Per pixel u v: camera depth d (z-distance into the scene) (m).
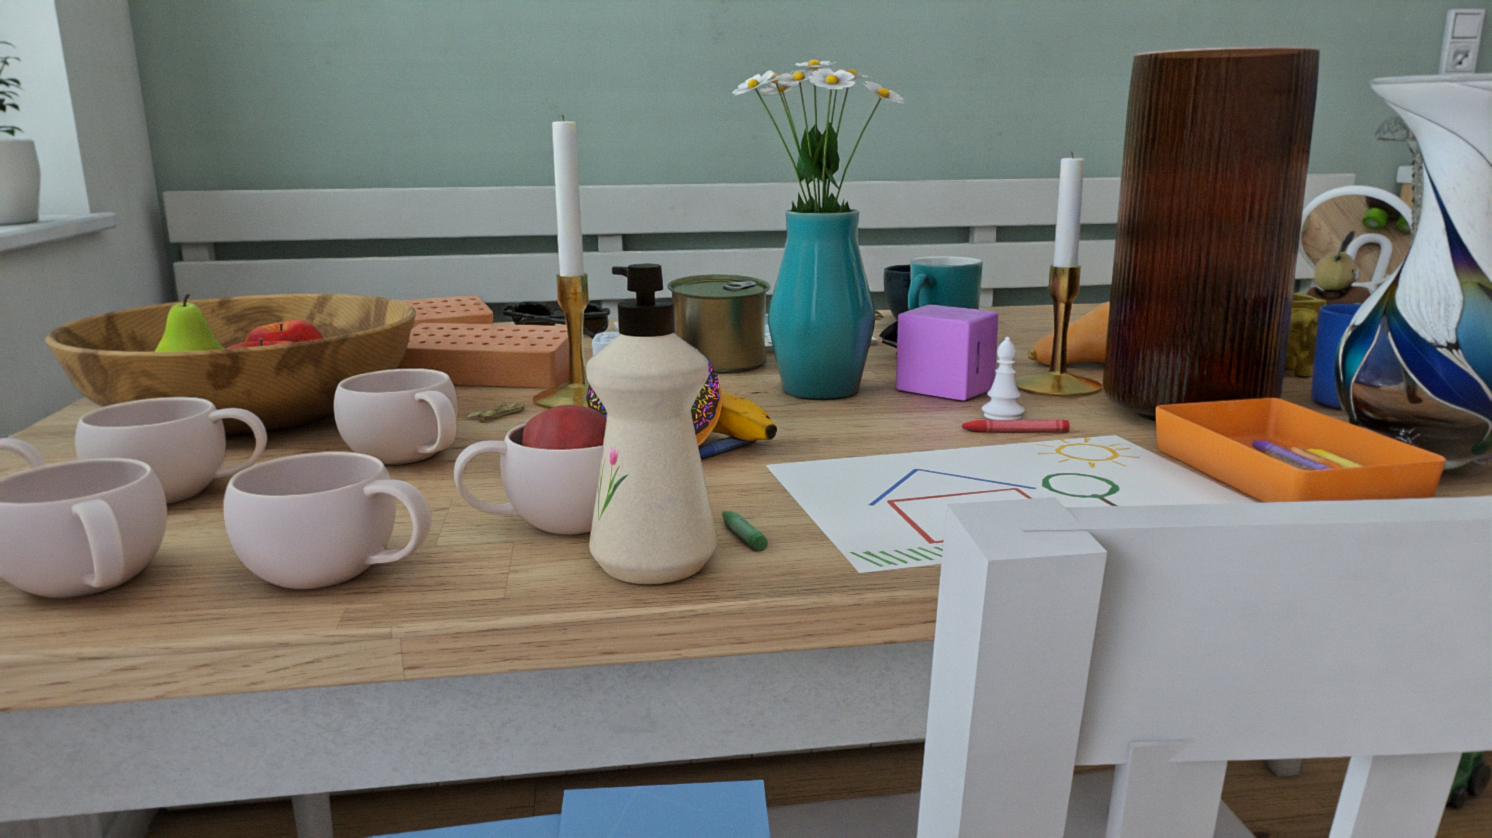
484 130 1.792
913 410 0.968
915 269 1.228
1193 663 0.320
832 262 0.971
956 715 0.322
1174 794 0.334
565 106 1.801
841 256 0.974
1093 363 1.149
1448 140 0.731
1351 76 1.985
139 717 0.605
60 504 0.568
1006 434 0.892
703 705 0.655
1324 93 1.986
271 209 1.720
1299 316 1.044
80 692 0.542
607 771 1.715
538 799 1.646
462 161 1.800
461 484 0.664
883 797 0.888
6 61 1.358
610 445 0.599
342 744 0.627
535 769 0.650
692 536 0.603
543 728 0.643
